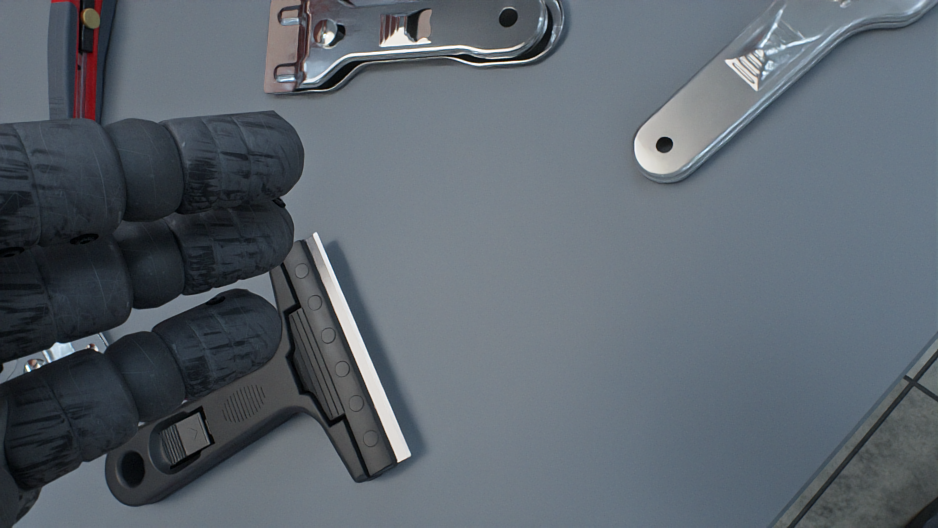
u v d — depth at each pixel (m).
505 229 0.292
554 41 0.286
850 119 0.249
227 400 0.317
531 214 0.289
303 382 0.306
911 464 0.837
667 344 0.265
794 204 0.254
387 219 0.312
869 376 0.241
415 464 0.298
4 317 0.103
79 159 0.096
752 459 0.252
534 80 0.293
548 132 0.289
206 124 0.111
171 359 0.124
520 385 0.284
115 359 0.121
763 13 0.254
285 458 0.321
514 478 0.282
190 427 0.324
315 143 0.329
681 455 0.260
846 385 0.243
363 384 0.298
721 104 0.256
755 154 0.260
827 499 0.866
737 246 0.259
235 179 0.111
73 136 0.096
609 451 0.270
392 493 0.301
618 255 0.275
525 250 0.288
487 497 0.285
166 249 0.118
